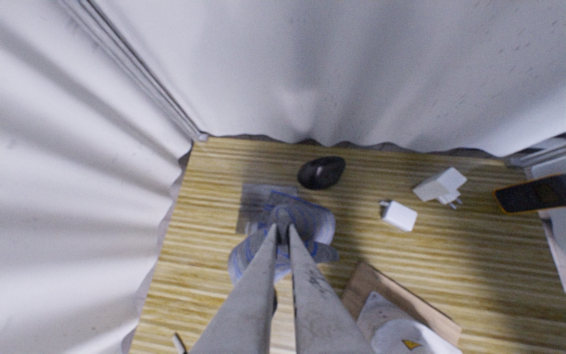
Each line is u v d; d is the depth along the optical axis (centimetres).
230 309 6.8
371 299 37.5
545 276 38.8
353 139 50.7
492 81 29.4
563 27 21.9
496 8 21.7
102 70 30.0
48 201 25.9
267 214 45.4
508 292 38.3
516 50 25.2
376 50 26.9
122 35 30.7
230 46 30.4
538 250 40.5
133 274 39.8
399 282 40.1
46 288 25.7
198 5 25.3
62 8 24.3
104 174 31.6
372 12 22.1
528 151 51.8
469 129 40.2
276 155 52.2
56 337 27.5
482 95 31.8
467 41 25.3
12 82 21.5
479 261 40.5
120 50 29.3
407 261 41.3
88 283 31.2
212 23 27.2
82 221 30.2
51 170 25.1
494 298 38.1
